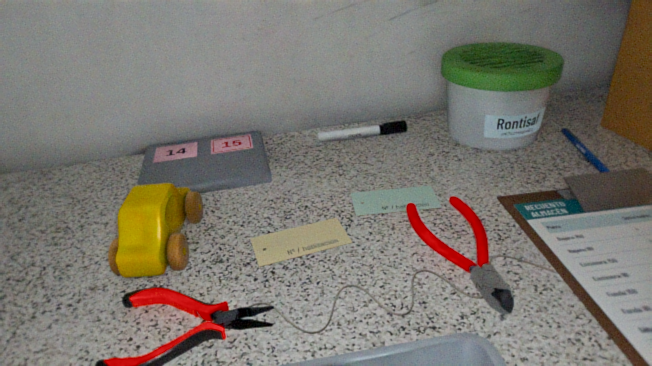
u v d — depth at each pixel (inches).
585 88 29.66
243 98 25.09
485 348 11.62
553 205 18.53
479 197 19.59
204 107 24.87
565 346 12.92
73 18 21.51
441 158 22.74
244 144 24.13
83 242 18.48
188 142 24.82
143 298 15.02
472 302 14.53
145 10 22.01
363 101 26.72
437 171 21.67
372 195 20.18
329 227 18.34
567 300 14.37
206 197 20.88
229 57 23.90
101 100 23.54
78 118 23.71
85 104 23.46
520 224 17.63
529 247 16.63
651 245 16.12
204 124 25.32
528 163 21.82
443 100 27.83
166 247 16.13
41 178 23.40
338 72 25.56
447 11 25.25
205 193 21.19
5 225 19.88
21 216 20.42
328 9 23.82
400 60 26.01
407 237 17.54
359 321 14.13
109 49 22.48
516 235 17.26
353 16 24.27
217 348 13.57
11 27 21.14
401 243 17.25
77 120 23.75
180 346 13.23
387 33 25.11
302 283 15.71
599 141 23.30
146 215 15.78
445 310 14.31
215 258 17.13
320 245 17.40
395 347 11.78
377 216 18.83
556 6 26.50
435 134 25.11
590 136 23.83
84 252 17.91
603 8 27.21
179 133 25.25
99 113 23.82
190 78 23.98
